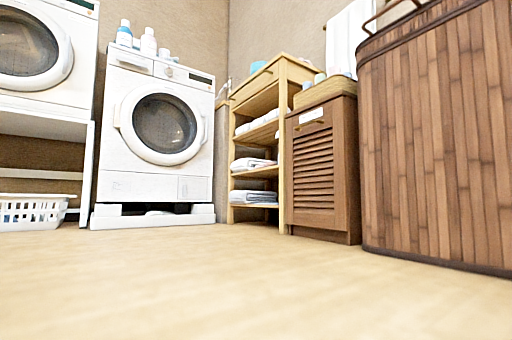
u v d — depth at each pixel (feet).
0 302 1.104
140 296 1.182
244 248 2.383
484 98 1.606
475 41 1.664
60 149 5.193
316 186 2.908
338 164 2.649
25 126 4.205
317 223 2.846
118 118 4.044
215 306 1.075
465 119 1.683
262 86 4.013
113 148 4.053
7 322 0.925
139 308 1.051
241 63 7.010
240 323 0.928
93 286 1.314
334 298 1.172
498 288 1.321
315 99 3.051
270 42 5.836
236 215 5.150
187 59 7.011
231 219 4.741
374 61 2.278
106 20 5.888
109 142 4.026
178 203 6.128
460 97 1.713
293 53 5.095
